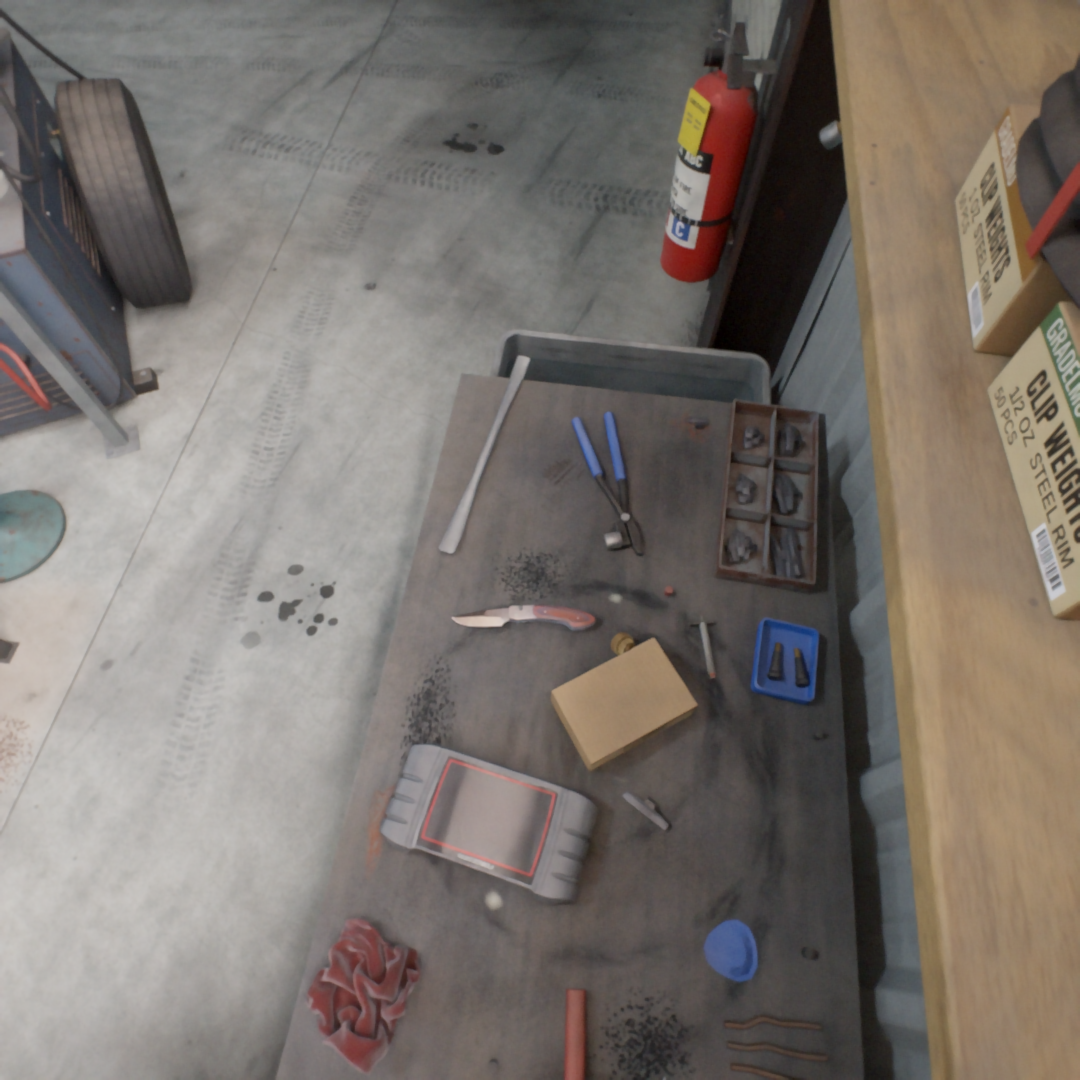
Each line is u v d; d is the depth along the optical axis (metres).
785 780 0.864
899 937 0.803
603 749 0.839
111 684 1.815
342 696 1.796
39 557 1.963
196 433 2.199
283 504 2.072
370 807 0.852
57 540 1.992
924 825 0.273
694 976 0.767
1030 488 0.329
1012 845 0.266
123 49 3.261
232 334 2.399
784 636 0.950
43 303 1.850
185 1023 1.466
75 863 1.614
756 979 0.765
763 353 1.740
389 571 1.965
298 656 1.848
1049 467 0.317
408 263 2.561
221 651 1.856
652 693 0.871
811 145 1.288
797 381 1.519
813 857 0.822
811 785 0.861
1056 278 0.337
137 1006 1.481
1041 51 0.526
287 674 1.824
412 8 3.420
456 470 1.086
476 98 3.054
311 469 2.131
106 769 1.713
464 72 3.151
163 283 2.186
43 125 2.205
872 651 0.981
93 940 1.540
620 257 2.568
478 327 2.406
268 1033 1.457
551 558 1.012
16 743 1.745
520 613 0.954
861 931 0.898
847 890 0.806
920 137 0.476
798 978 0.765
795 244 1.467
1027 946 0.250
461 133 2.934
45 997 1.490
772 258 1.504
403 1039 0.741
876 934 0.857
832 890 0.806
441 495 1.065
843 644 1.028
